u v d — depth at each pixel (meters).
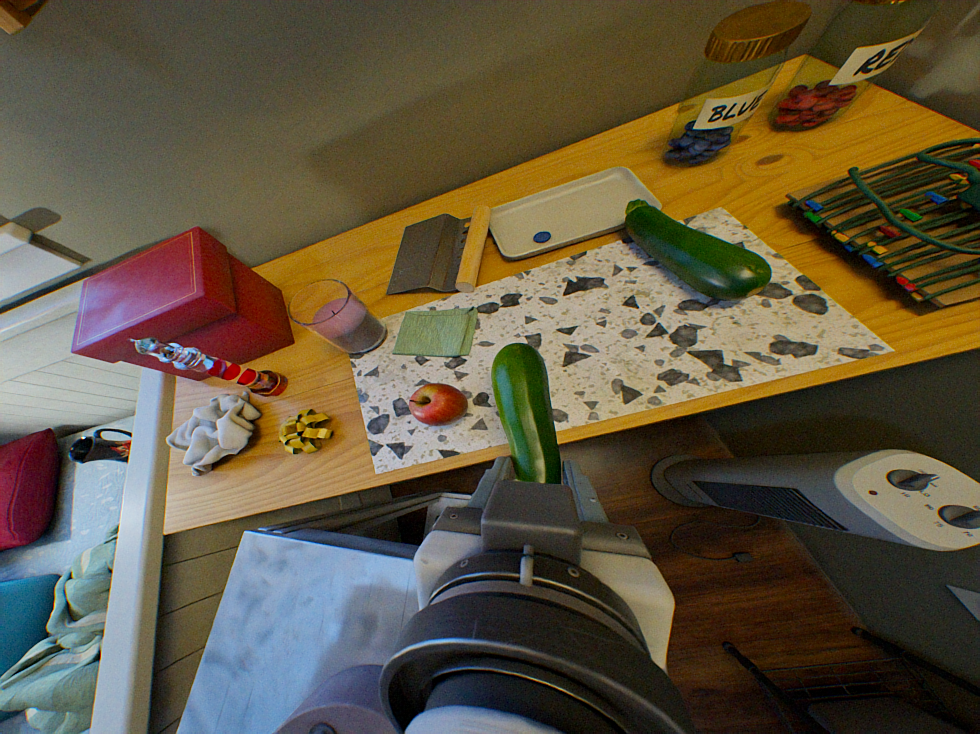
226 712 0.266
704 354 0.284
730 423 0.826
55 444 0.791
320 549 0.297
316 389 0.388
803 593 0.739
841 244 0.279
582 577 0.078
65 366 0.589
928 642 0.571
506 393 0.238
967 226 0.238
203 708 0.272
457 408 0.276
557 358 0.320
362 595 0.272
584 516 0.136
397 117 0.363
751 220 0.322
